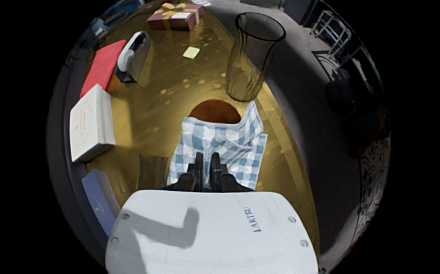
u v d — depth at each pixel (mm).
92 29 249
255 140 310
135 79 331
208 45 356
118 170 319
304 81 1319
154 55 355
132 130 330
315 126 1264
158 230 51
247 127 209
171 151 324
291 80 1318
